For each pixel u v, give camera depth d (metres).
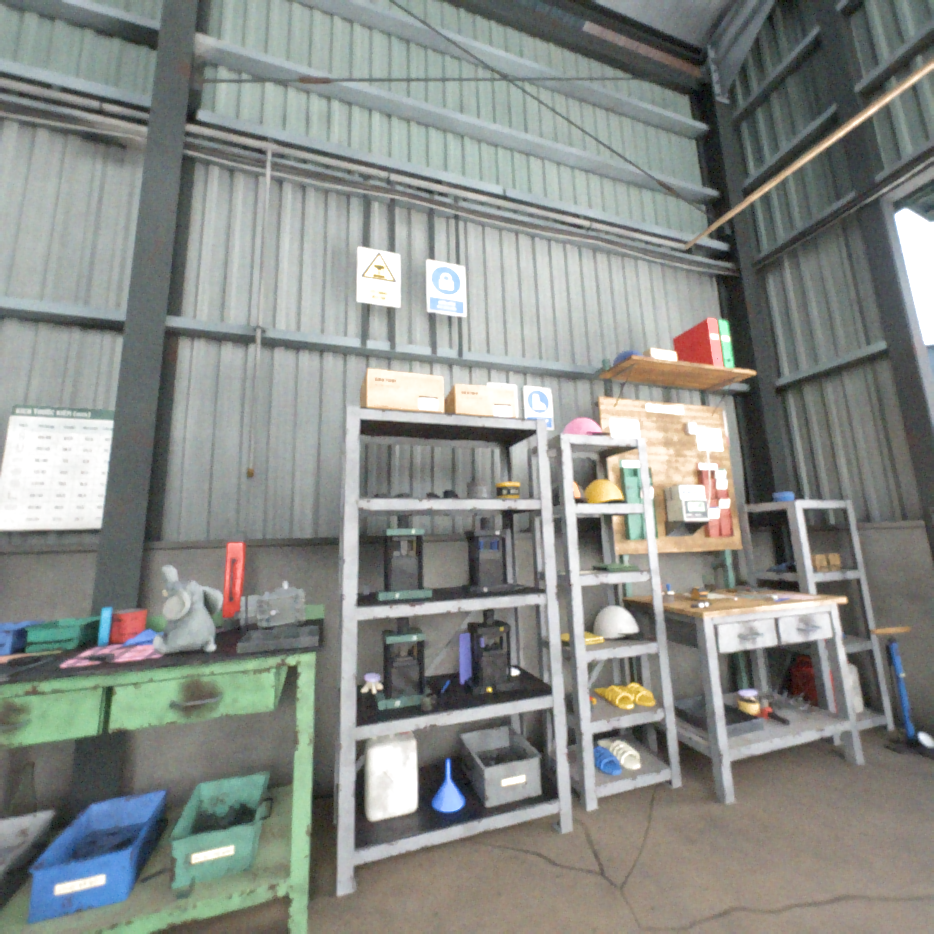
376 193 2.448
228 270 2.247
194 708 1.235
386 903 1.330
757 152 3.420
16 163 2.037
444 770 1.867
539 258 2.914
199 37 2.318
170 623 1.344
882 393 2.608
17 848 1.207
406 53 2.882
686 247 3.177
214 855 1.250
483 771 1.625
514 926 1.238
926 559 2.314
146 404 1.833
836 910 1.259
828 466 2.876
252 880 1.233
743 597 2.255
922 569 2.328
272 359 2.247
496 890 1.367
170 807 1.714
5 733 1.101
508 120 3.066
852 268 2.769
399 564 1.726
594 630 2.169
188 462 2.042
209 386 2.133
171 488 2.021
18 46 2.119
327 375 2.317
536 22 3.221
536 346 2.800
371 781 1.555
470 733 1.911
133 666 1.193
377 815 1.538
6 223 1.982
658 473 2.615
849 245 2.794
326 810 1.802
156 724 1.201
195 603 1.377
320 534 2.199
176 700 1.225
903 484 2.502
